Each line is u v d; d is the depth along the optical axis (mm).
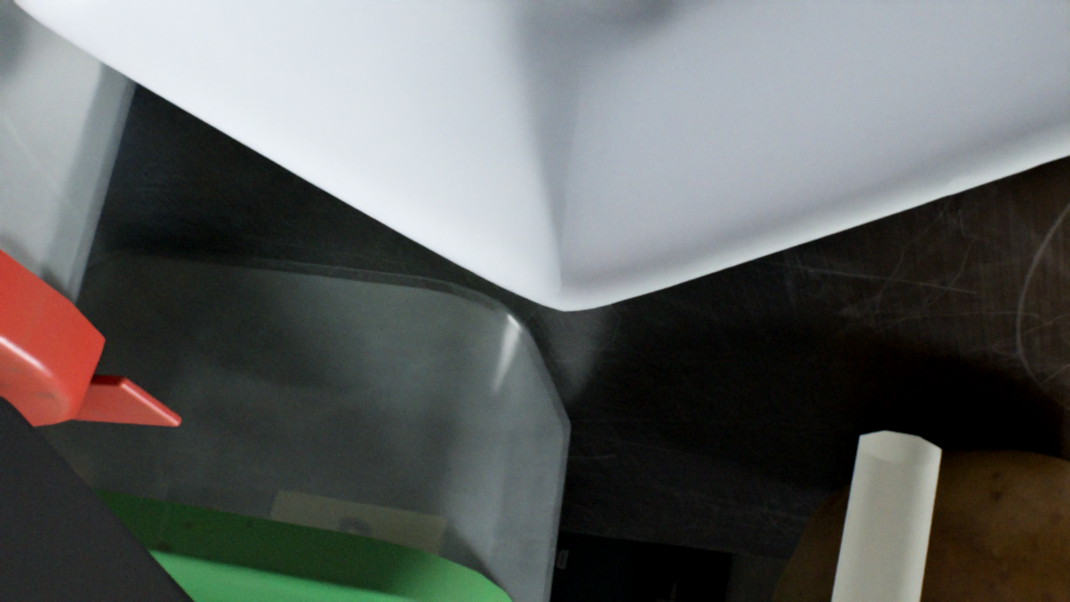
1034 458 288
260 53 165
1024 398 289
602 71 181
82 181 303
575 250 184
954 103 138
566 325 309
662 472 377
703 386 321
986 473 283
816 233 155
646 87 175
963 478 283
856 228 246
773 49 158
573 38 179
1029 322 261
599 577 1859
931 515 278
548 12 176
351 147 172
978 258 245
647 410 341
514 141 181
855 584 281
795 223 155
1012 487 277
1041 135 131
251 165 278
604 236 180
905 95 143
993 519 272
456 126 177
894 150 143
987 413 299
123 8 157
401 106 174
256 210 295
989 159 136
